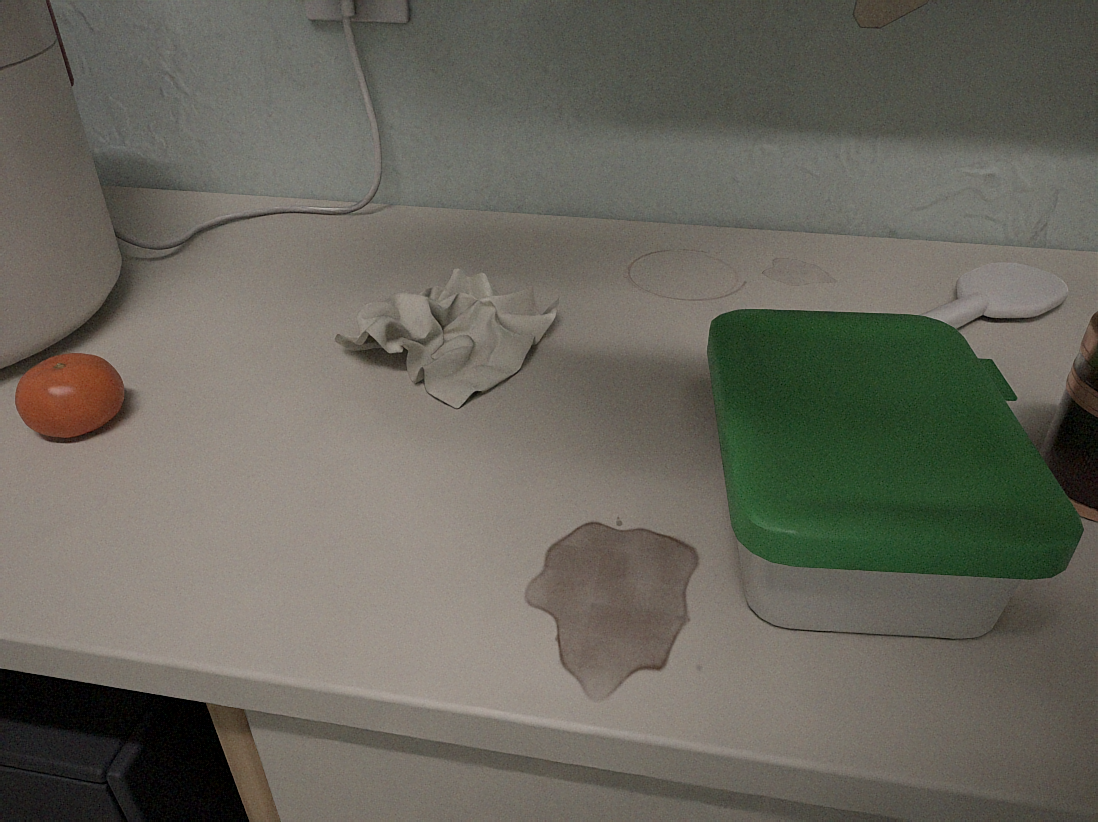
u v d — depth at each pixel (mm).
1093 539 397
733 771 312
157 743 489
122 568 385
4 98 460
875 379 396
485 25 659
